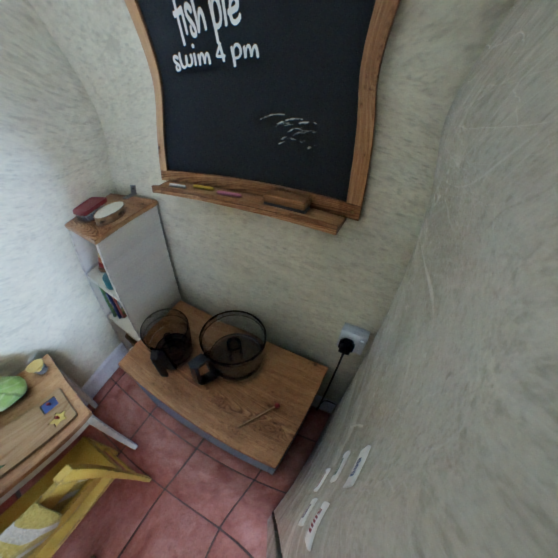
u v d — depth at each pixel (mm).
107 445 908
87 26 497
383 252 564
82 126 645
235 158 572
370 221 533
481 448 58
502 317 72
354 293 680
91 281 954
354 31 281
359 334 726
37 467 517
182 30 384
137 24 415
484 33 253
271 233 689
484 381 70
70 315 898
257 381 834
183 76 447
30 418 578
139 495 765
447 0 253
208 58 396
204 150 593
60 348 857
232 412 747
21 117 550
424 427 112
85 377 1043
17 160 558
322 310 779
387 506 91
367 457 190
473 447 61
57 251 744
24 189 581
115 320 1088
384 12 259
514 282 70
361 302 687
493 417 58
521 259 69
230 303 994
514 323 64
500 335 70
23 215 596
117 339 1253
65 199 698
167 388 789
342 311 742
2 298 616
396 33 273
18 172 564
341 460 276
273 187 571
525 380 53
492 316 82
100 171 803
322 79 351
